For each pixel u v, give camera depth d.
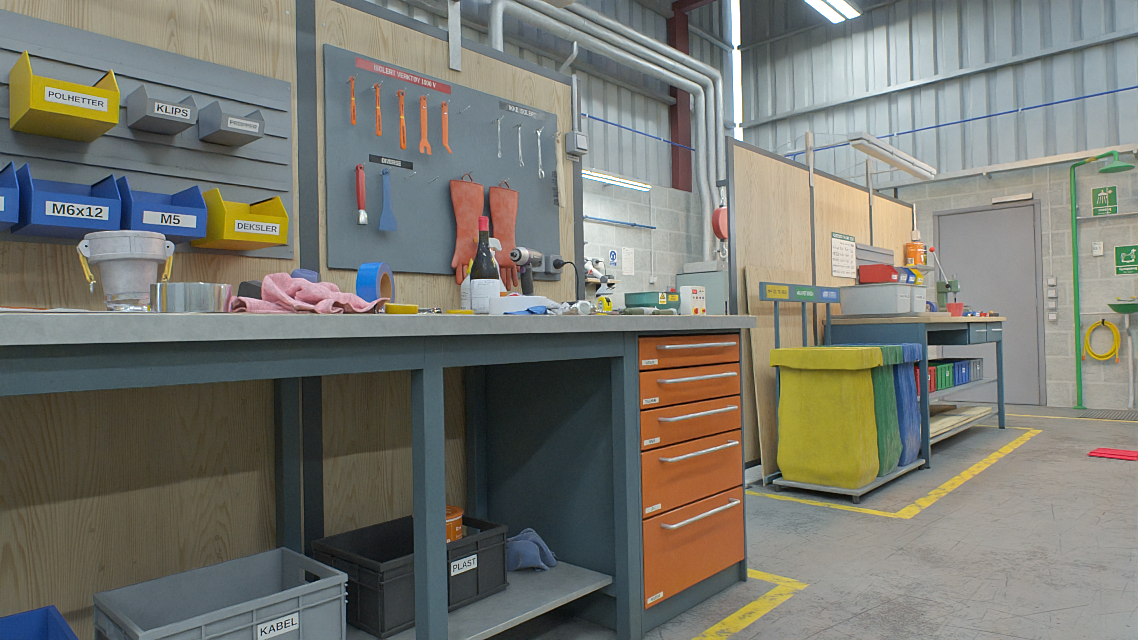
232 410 1.835
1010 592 2.213
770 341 3.954
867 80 8.339
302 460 1.972
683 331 2.113
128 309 1.317
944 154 7.785
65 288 1.575
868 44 8.342
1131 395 6.506
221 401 1.815
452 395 2.365
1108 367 6.681
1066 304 6.903
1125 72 6.673
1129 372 6.518
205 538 1.778
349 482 2.077
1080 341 6.828
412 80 2.260
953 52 7.682
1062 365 6.928
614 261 7.347
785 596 2.218
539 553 2.018
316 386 2.006
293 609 1.412
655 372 2.002
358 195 2.063
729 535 2.280
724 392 2.280
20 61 1.413
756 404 3.787
